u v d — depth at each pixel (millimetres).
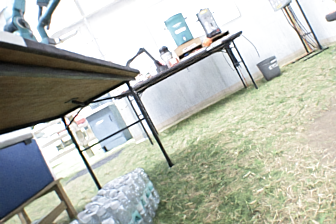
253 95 2516
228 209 806
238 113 2045
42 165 1550
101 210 827
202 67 3519
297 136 1076
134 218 875
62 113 1583
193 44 3122
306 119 1174
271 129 1330
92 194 1885
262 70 2969
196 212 890
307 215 599
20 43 455
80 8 3493
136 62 3501
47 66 626
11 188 1239
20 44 453
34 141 1585
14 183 1273
